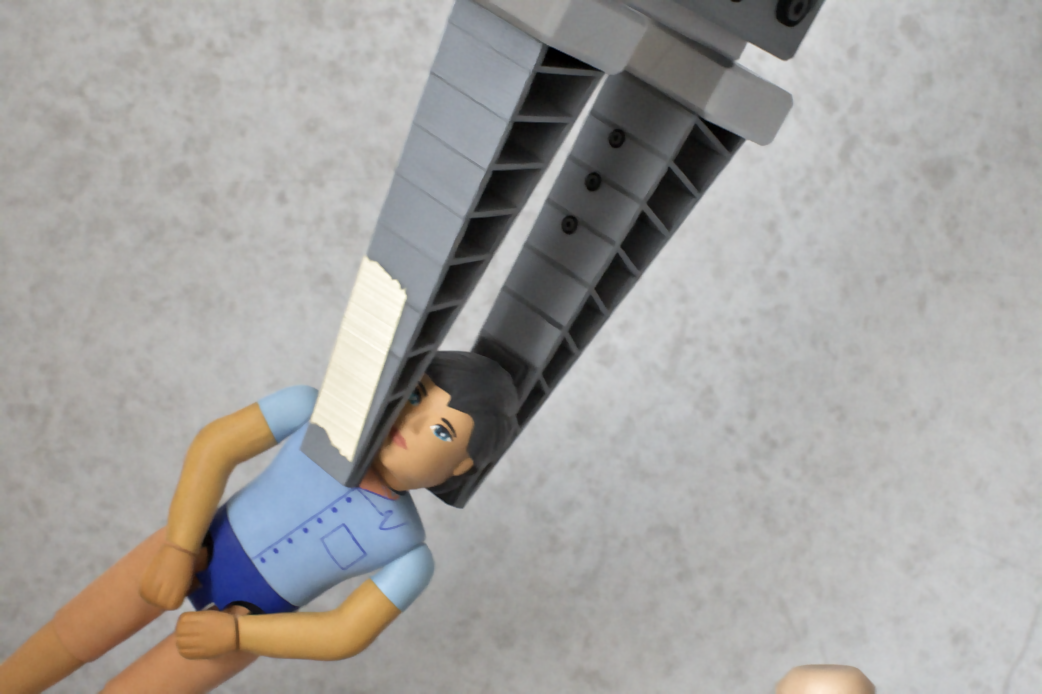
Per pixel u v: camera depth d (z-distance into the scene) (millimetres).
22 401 569
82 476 573
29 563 570
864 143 627
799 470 623
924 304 633
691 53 495
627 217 498
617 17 454
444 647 598
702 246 616
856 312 627
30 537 570
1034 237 641
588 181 504
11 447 569
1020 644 642
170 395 579
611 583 610
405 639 595
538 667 605
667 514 614
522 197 470
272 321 586
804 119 623
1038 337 642
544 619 605
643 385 612
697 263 615
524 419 511
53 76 571
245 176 583
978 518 638
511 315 510
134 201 576
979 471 638
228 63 582
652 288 612
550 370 512
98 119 574
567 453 606
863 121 627
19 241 569
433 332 476
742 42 503
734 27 479
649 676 613
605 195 502
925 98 632
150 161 577
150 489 578
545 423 605
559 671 606
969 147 636
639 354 611
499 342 510
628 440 611
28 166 569
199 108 580
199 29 580
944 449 635
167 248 578
